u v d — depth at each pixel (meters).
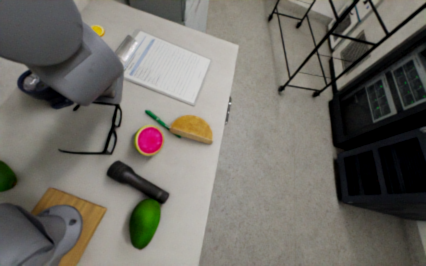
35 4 0.106
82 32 0.139
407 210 1.192
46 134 0.422
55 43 0.126
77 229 0.346
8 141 0.399
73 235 0.340
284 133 1.663
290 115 1.766
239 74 1.819
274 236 1.286
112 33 0.581
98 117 0.466
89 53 0.164
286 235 1.309
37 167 0.393
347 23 2.095
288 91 1.889
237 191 1.350
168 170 0.455
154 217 0.357
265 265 1.200
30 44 0.115
